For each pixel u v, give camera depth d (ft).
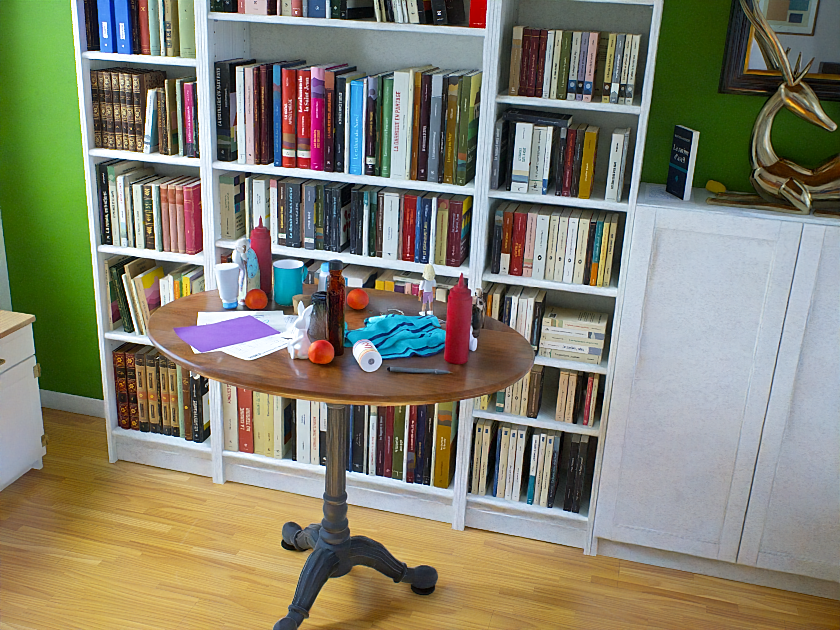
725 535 8.216
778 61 7.178
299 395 6.175
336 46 8.656
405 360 6.719
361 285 8.536
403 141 7.975
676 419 8.001
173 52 8.318
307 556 8.511
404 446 8.947
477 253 8.029
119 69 8.789
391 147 8.024
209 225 8.645
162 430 9.758
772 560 8.175
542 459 8.635
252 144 8.350
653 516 8.369
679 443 8.067
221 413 9.362
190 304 7.617
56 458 9.965
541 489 8.828
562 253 7.919
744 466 7.953
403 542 8.792
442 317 7.601
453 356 6.666
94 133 8.790
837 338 7.405
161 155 8.621
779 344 7.571
